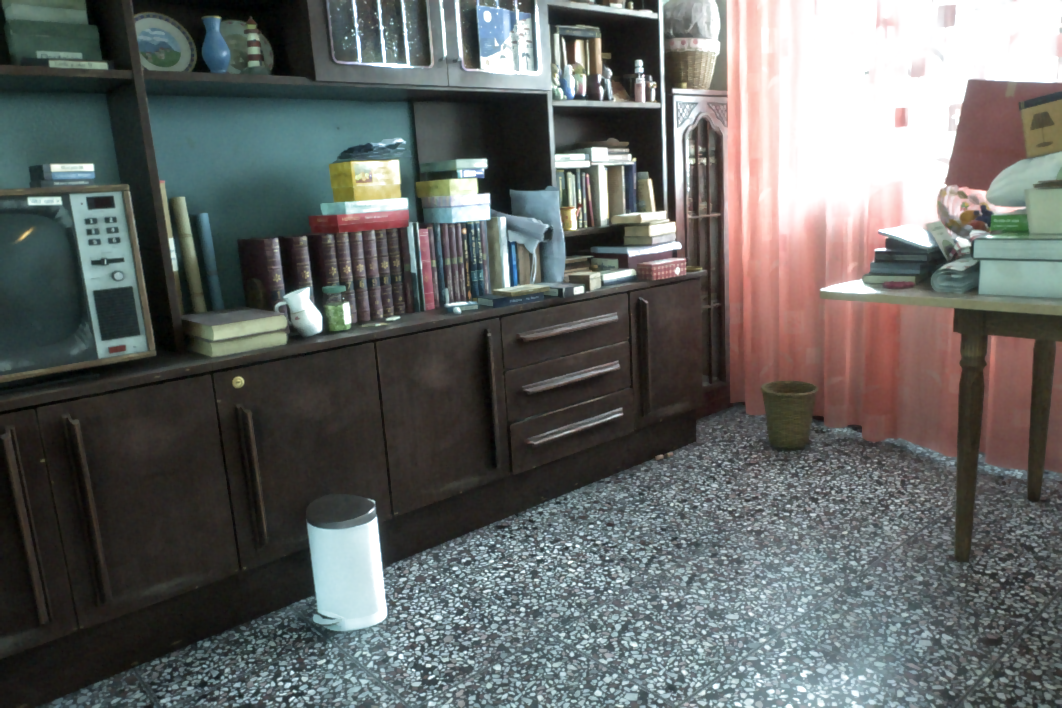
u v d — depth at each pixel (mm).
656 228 2985
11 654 1725
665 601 2081
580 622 2006
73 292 1760
